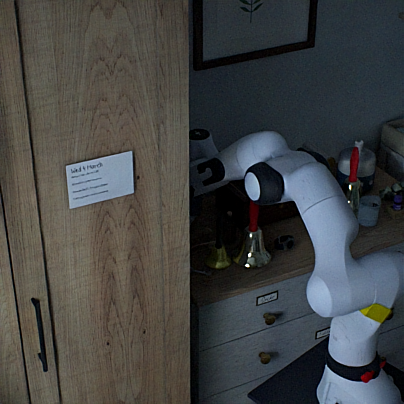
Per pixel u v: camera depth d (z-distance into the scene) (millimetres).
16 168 1714
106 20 1661
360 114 2916
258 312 2422
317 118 2833
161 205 1935
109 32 1677
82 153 1779
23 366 1965
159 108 1807
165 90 1791
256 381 2563
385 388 1943
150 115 1812
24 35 1598
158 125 1834
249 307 2395
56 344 1991
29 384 1999
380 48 2817
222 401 2533
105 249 1926
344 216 1869
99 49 1684
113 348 2081
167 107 1813
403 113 3011
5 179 1714
